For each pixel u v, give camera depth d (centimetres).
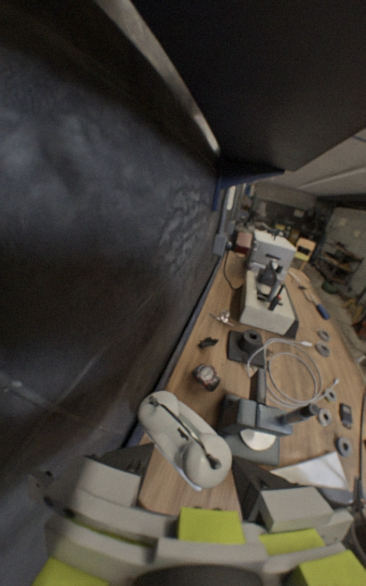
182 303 36.7
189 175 18.6
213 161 26.5
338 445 21.9
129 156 8.4
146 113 7.6
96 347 11.7
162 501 16.7
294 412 16.3
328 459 20.0
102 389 13.6
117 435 19.0
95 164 6.5
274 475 7.6
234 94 8.1
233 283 78.6
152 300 20.2
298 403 31.9
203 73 6.1
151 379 29.1
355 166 147.9
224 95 8.4
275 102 7.9
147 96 6.8
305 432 26.1
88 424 12.0
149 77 5.9
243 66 5.0
